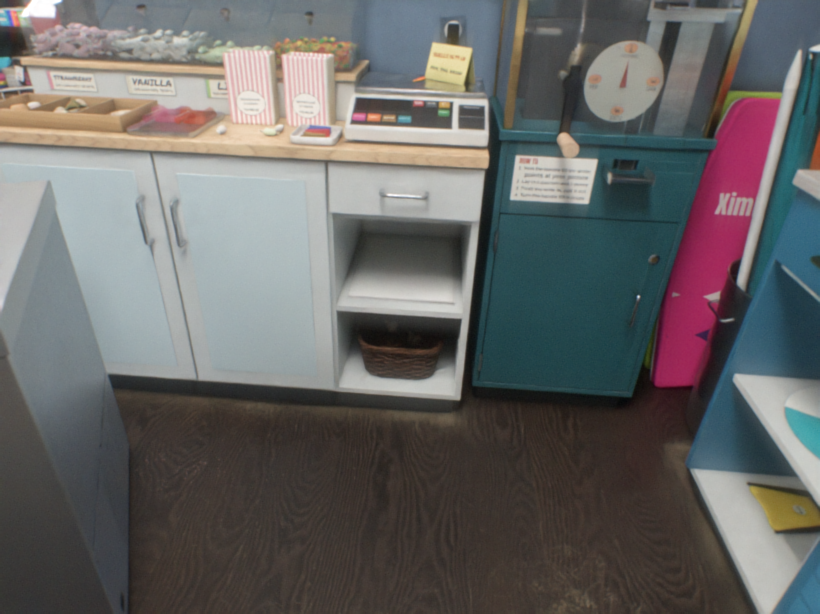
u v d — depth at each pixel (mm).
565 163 1384
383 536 1382
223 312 1564
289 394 1784
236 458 1585
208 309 1563
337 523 1410
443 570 1309
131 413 1729
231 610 1214
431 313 1539
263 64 1377
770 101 1553
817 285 1021
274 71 1432
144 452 1594
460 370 1633
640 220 1456
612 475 1574
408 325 1991
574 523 1432
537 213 1456
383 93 1382
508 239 1500
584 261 1517
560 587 1282
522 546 1370
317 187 1354
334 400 1783
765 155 1603
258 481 1517
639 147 1351
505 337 1663
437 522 1422
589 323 1616
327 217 1402
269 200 1380
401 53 1683
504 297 1593
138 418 1711
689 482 1562
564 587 1282
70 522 932
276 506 1449
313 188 1357
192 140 1309
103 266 1516
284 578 1280
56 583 984
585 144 1357
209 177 1361
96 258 1504
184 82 1504
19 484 861
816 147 1449
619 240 1478
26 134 1329
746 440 1411
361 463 1583
